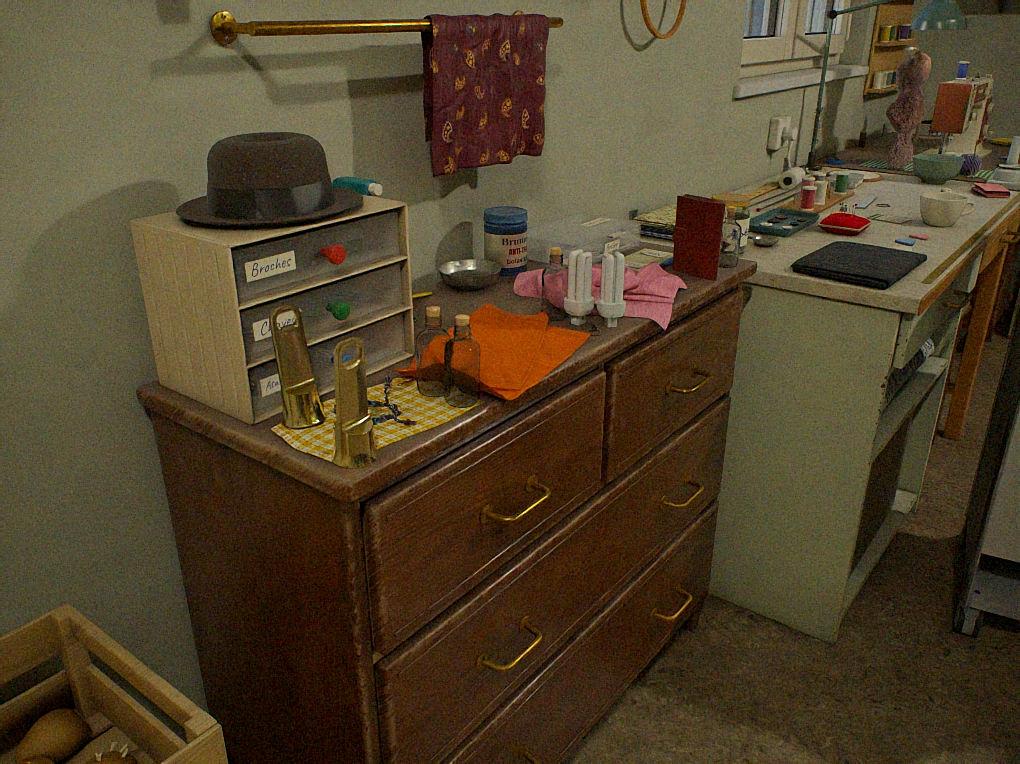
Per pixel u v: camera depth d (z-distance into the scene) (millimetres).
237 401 896
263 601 987
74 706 979
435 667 991
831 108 2721
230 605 1045
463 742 1107
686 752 1493
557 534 1152
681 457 1437
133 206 953
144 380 1018
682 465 1449
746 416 1694
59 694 959
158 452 1030
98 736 963
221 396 911
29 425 921
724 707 1589
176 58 950
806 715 1571
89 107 888
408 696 961
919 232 1831
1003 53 3382
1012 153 2243
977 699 1607
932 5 2373
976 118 2631
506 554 1055
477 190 1423
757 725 1549
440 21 1142
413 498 877
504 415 965
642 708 1587
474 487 962
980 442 2559
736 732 1534
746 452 1721
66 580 1002
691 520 1587
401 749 977
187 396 961
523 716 1205
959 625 1746
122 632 1082
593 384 1125
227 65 1002
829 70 2613
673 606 1590
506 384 981
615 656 1424
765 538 1760
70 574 1004
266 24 938
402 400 949
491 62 1250
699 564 1649
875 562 1910
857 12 2806
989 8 3363
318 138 1134
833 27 2773
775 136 2349
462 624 1011
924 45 3417
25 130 845
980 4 3377
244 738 1152
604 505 1244
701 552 1640
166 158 970
